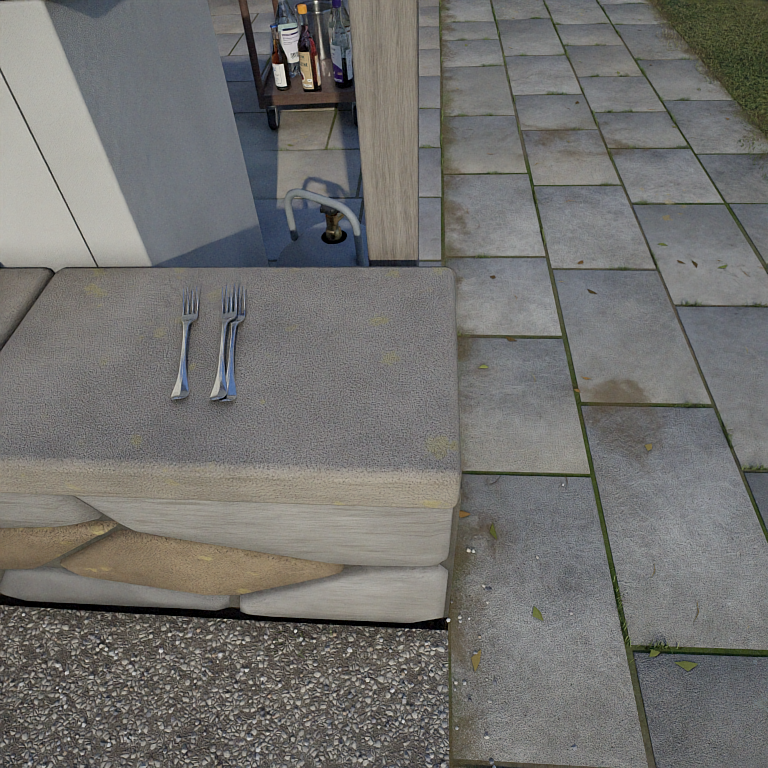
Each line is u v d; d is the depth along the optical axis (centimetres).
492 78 256.1
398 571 84.2
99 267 89.6
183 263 101.5
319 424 66.3
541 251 168.6
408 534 74.5
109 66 76.5
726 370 134.5
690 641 95.0
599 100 235.9
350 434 65.1
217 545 82.1
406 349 73.7
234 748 88.0
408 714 90.0
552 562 105.5
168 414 68.4
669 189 188.0
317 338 75.9
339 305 80.1
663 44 273.7
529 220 179.6
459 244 172.9
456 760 85.5
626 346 141.2
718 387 131.1
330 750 87.2
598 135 215.3
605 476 117.1
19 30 65.0
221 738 88.9
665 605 99.2
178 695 93.4
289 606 95.6
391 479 61.9
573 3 324.0
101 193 80.4
